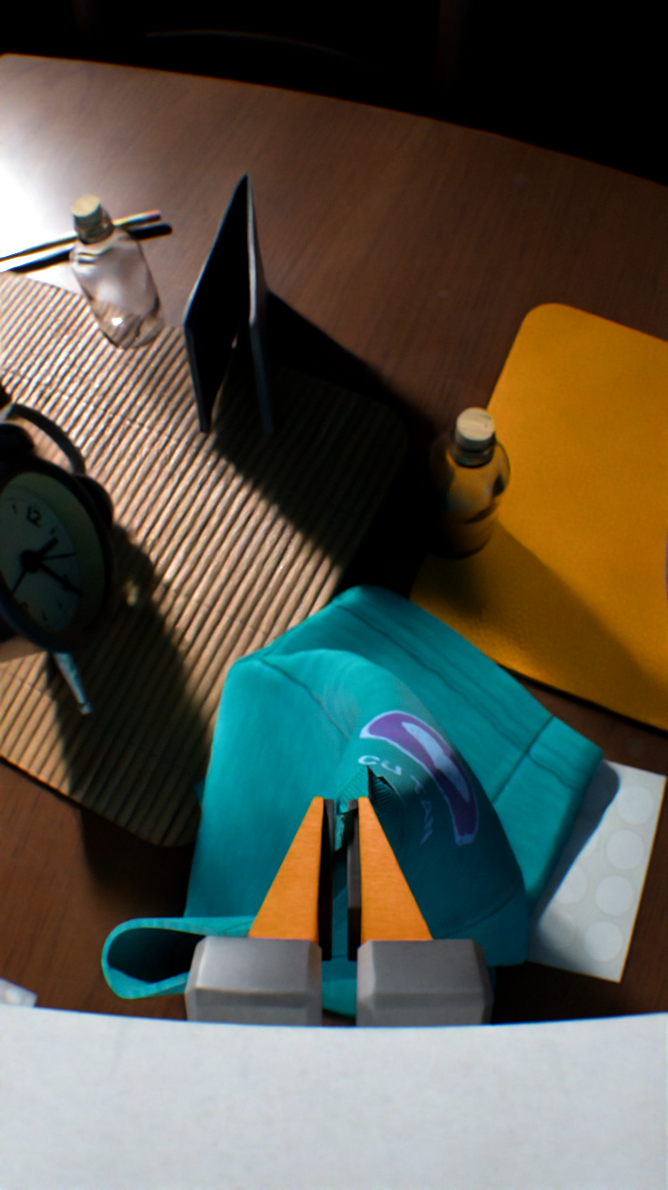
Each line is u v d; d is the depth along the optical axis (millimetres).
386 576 402
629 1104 63
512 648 383
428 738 213
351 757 176
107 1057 68
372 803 149
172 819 361
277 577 400
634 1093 64
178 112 532
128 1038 71
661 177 1489
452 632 384
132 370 446
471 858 213
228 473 420
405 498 416
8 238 495
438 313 456
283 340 453
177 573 402
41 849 362
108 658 389
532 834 351
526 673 378
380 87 570
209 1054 70
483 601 391
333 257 474
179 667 386
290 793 338
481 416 311
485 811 234
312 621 379
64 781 369
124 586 401
